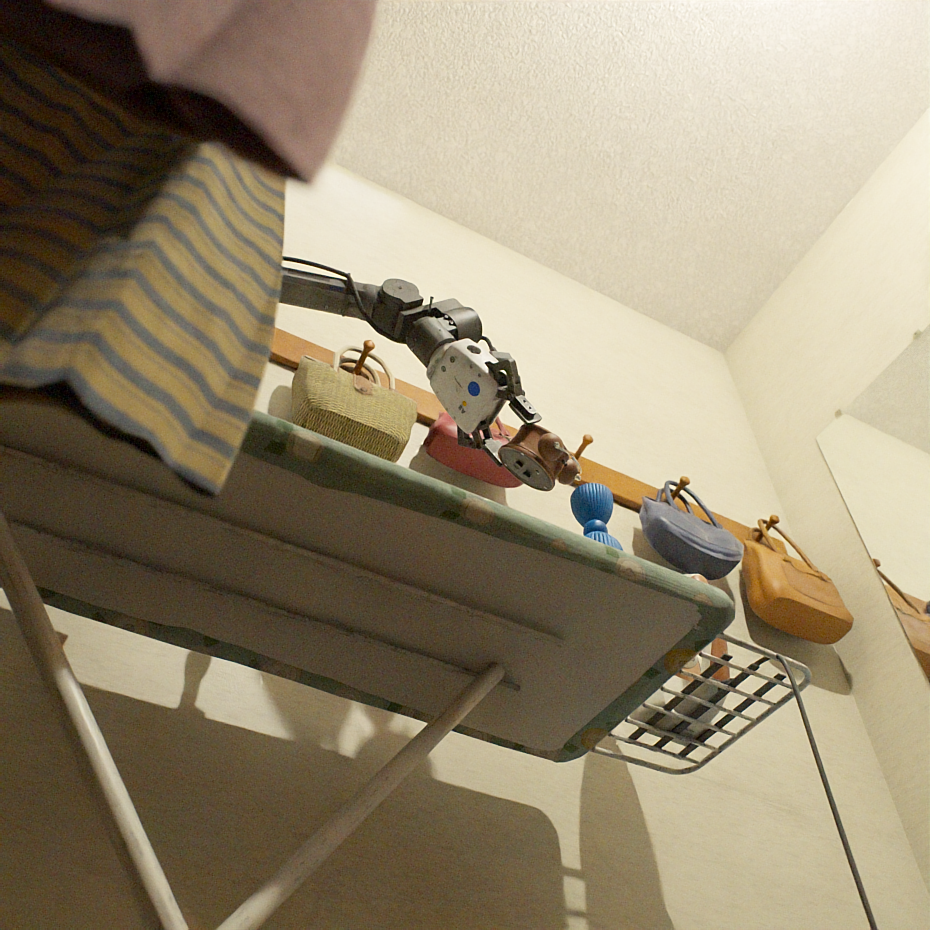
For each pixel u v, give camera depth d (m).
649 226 2.312
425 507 0.839
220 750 0.994
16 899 0.802
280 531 0.866
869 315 2.026
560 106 2.112
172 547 0.883
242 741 1.014
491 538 0.868
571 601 0.930
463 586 0.916
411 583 0.914
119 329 0.423
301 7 0.266
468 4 1.967
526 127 2.146
